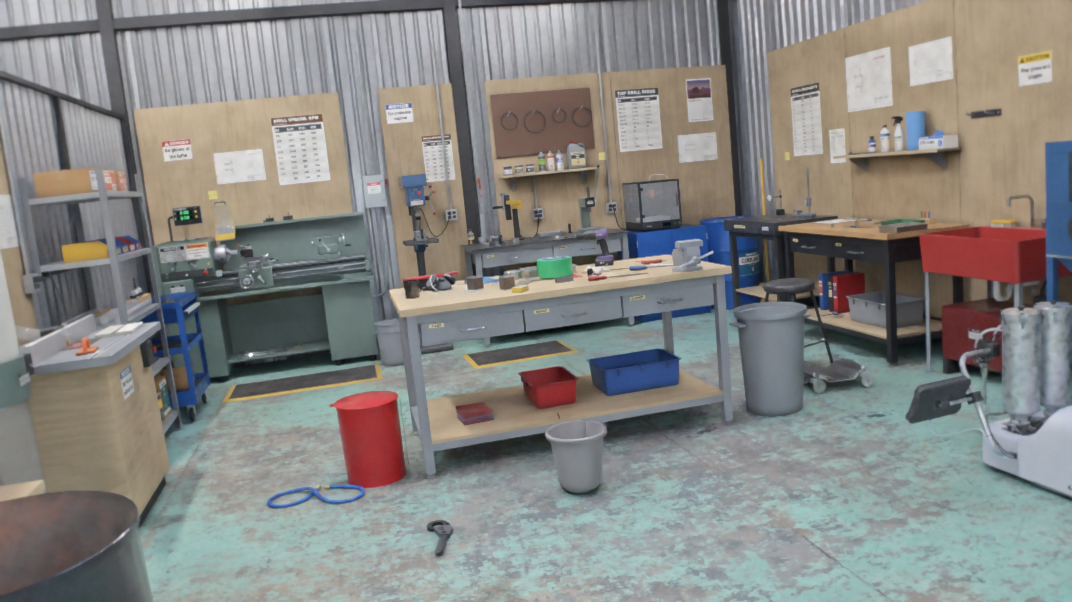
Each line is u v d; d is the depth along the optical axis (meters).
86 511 1.811
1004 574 2.661
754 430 4.379
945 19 5.269
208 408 6.044
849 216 6.629
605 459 4.175
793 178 7.386
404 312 3.975
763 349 4.527
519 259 7.253
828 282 6.304
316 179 7.410
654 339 6.922
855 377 5.174
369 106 7.545
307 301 7.349
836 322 5.938
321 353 7.702
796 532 3.147
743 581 2.823
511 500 3.762
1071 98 4.412
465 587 2.984
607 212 8.080
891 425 4.224
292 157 7.335
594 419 4.323
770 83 7.546
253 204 7.305
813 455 3.928
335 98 7.360
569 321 4.229
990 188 5.100
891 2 5.964
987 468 3.538
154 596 3.118
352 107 7.488
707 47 8.242
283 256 7.353
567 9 7.851
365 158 7.574
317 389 6.320
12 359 2.910
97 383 3.582
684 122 8.192
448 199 7.706
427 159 7.628
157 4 6.977
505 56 7.766
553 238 7.463
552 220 7.992
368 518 3.710
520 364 6.494
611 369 4.580
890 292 5.245
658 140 8.149
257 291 6.775
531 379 4.833
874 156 6.207
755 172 8.383
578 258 8.104
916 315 5.579
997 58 4.890
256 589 3.111
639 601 2.766
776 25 7.573
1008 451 3.398
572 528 3.399
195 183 7.163
